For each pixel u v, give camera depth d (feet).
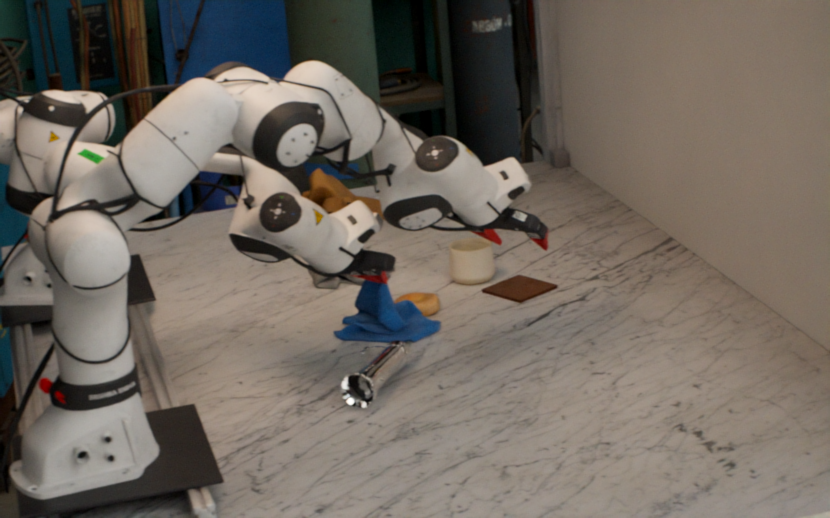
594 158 11.904
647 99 10.674
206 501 7.547
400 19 19.023
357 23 13.904
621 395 8.503
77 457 7.686
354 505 7.616
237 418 8.626
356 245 8.930
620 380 8.680
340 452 8.147
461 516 7.435
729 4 9.150
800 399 8.285
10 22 17.952
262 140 7.586
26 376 9.166
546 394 8.589
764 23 8.769
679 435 8.016
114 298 7.469
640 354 8.981
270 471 8.014
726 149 9.618
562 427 8.206
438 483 7.753
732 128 9.473
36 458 7.691
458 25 18.144
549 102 12.340
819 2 8.101
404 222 8.814
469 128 18.626
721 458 7.751
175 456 7.972
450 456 8.007
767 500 7.330
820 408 8.168
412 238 11.133
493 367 8.974
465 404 8.555
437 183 8.614
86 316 7.474
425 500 7.606
